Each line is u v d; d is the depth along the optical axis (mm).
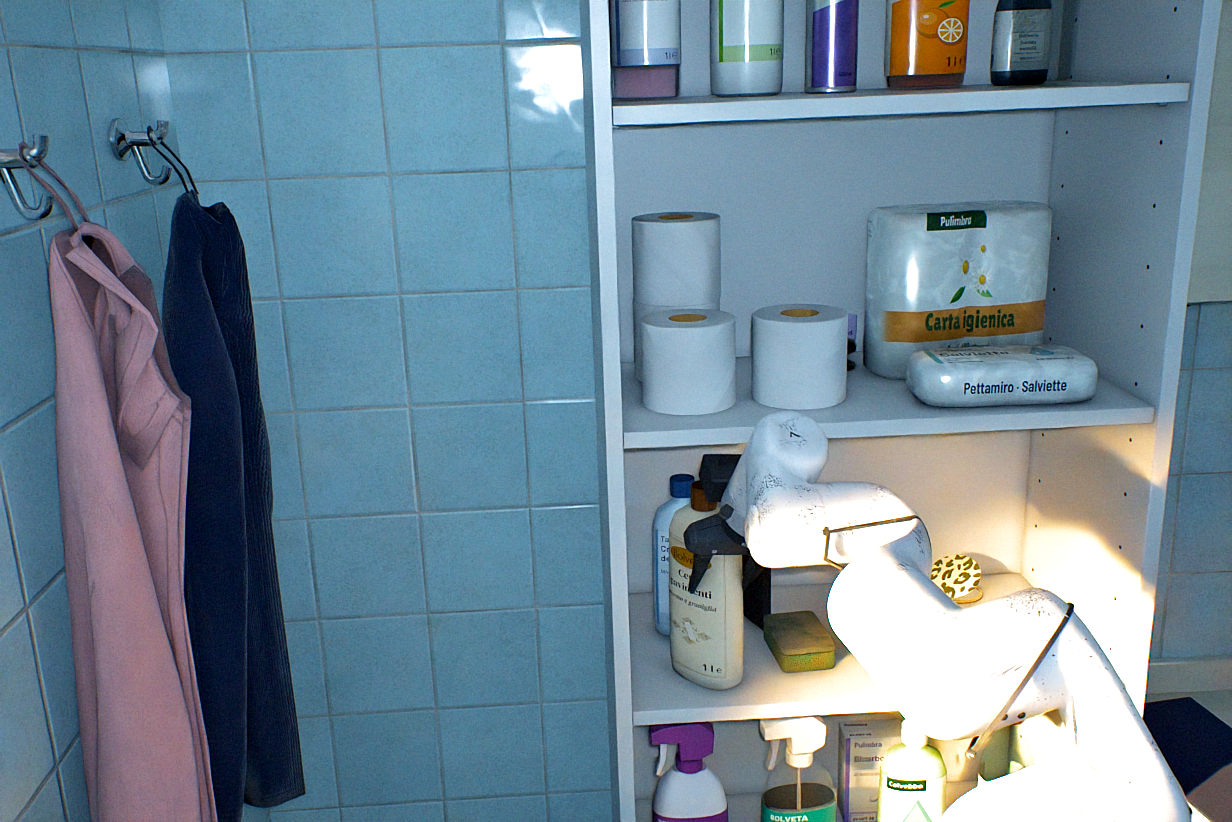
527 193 1443
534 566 1586
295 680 1616
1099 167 1318
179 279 1210
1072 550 1436
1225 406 1572
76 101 1113
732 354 1259
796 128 1418
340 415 1511
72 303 919
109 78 1199
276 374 1491
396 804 1681
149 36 1325
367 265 1458
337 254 1452
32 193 1010
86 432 937
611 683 1400
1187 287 1177
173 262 1211
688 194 1433
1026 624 799
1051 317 1463
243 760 1347
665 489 1543
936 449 1547
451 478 1544
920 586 864
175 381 982
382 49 1386
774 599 1548
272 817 1676
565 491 1558
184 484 1005
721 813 1400
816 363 1239
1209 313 1533
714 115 1110
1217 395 1567
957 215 1295
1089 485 1380
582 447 1541
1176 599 1652
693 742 1380
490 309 1482
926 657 795
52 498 1019
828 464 1545
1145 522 1252
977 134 1431
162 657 1017
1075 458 1414
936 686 785
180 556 1020
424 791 1677
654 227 1315
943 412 1226
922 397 1243
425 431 1523
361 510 1550
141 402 970
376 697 1630
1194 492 1606
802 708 1299
